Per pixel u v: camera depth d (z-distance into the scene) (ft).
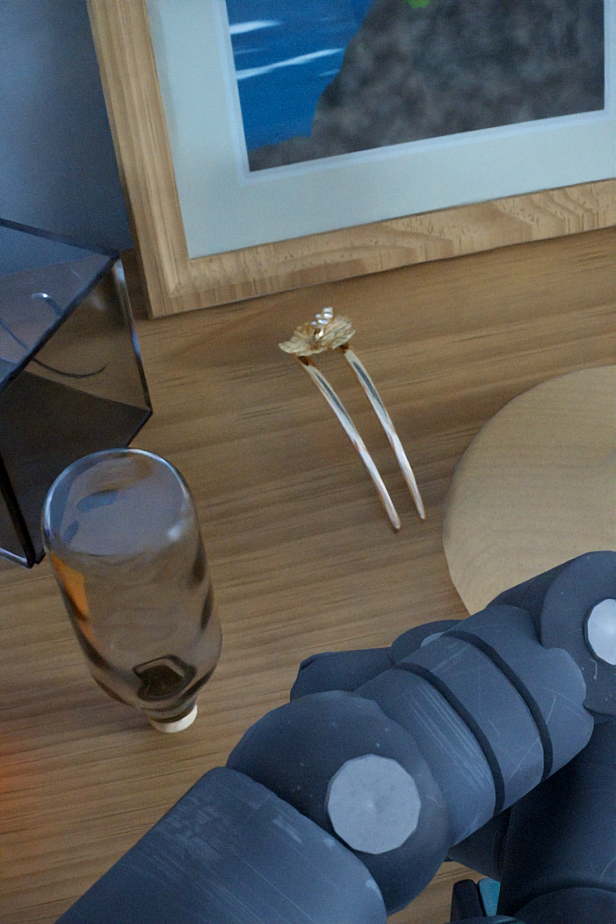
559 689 0.549
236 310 1.684
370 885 0.492
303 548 1.424
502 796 0.544
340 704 0.535
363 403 1.561
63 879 1.182
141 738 1.280
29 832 1.217
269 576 1.402
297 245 1.659
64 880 1.182
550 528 1.333
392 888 0.507
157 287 1.637
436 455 1.499
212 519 1.459
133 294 1.720
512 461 1.404
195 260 1.643
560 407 1.452
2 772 1.262
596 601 0.571
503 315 1.646
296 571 1.404
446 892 1.151
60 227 1.807
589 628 0.564
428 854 0.514
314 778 0.505
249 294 1.672
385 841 0.501
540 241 1.737
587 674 0.559
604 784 0.591
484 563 1.326
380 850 0.500
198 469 1.509
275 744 0.522
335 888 0.482
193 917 0.464
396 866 0.504
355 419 1.544
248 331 1.657
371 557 1.410
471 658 0.552
